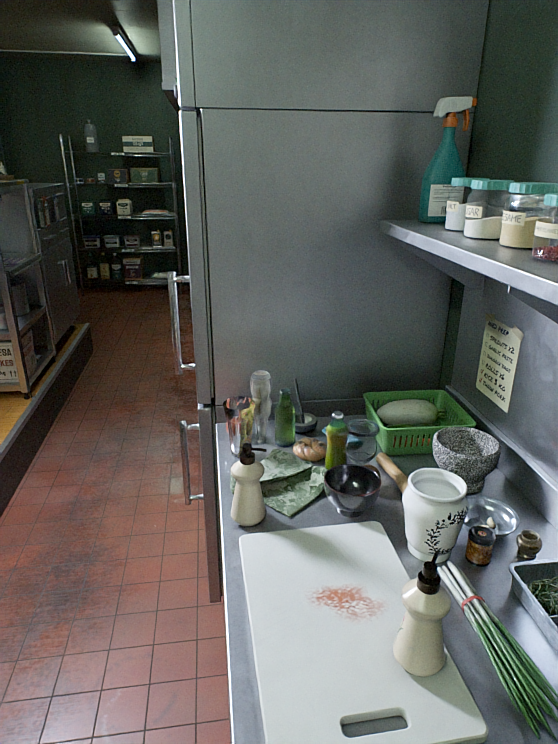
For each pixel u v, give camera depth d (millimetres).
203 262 1406
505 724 712
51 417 3337
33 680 1726
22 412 2938
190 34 1208
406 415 1436
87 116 6109
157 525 2449
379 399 1511
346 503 1069
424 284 1515
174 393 3812
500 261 796
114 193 6454
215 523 1725
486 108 1309
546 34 1074
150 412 3527
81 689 1698
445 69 1311
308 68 1267
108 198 6466
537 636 843
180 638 1878
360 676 759
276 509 1131
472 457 1140
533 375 1165
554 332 1087
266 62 1250
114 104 6102
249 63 1246
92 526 2440
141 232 6667
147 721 1603
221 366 1521
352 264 1463
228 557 1003
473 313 1417
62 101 6020
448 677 759
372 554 991
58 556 2257
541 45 1090
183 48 1216
